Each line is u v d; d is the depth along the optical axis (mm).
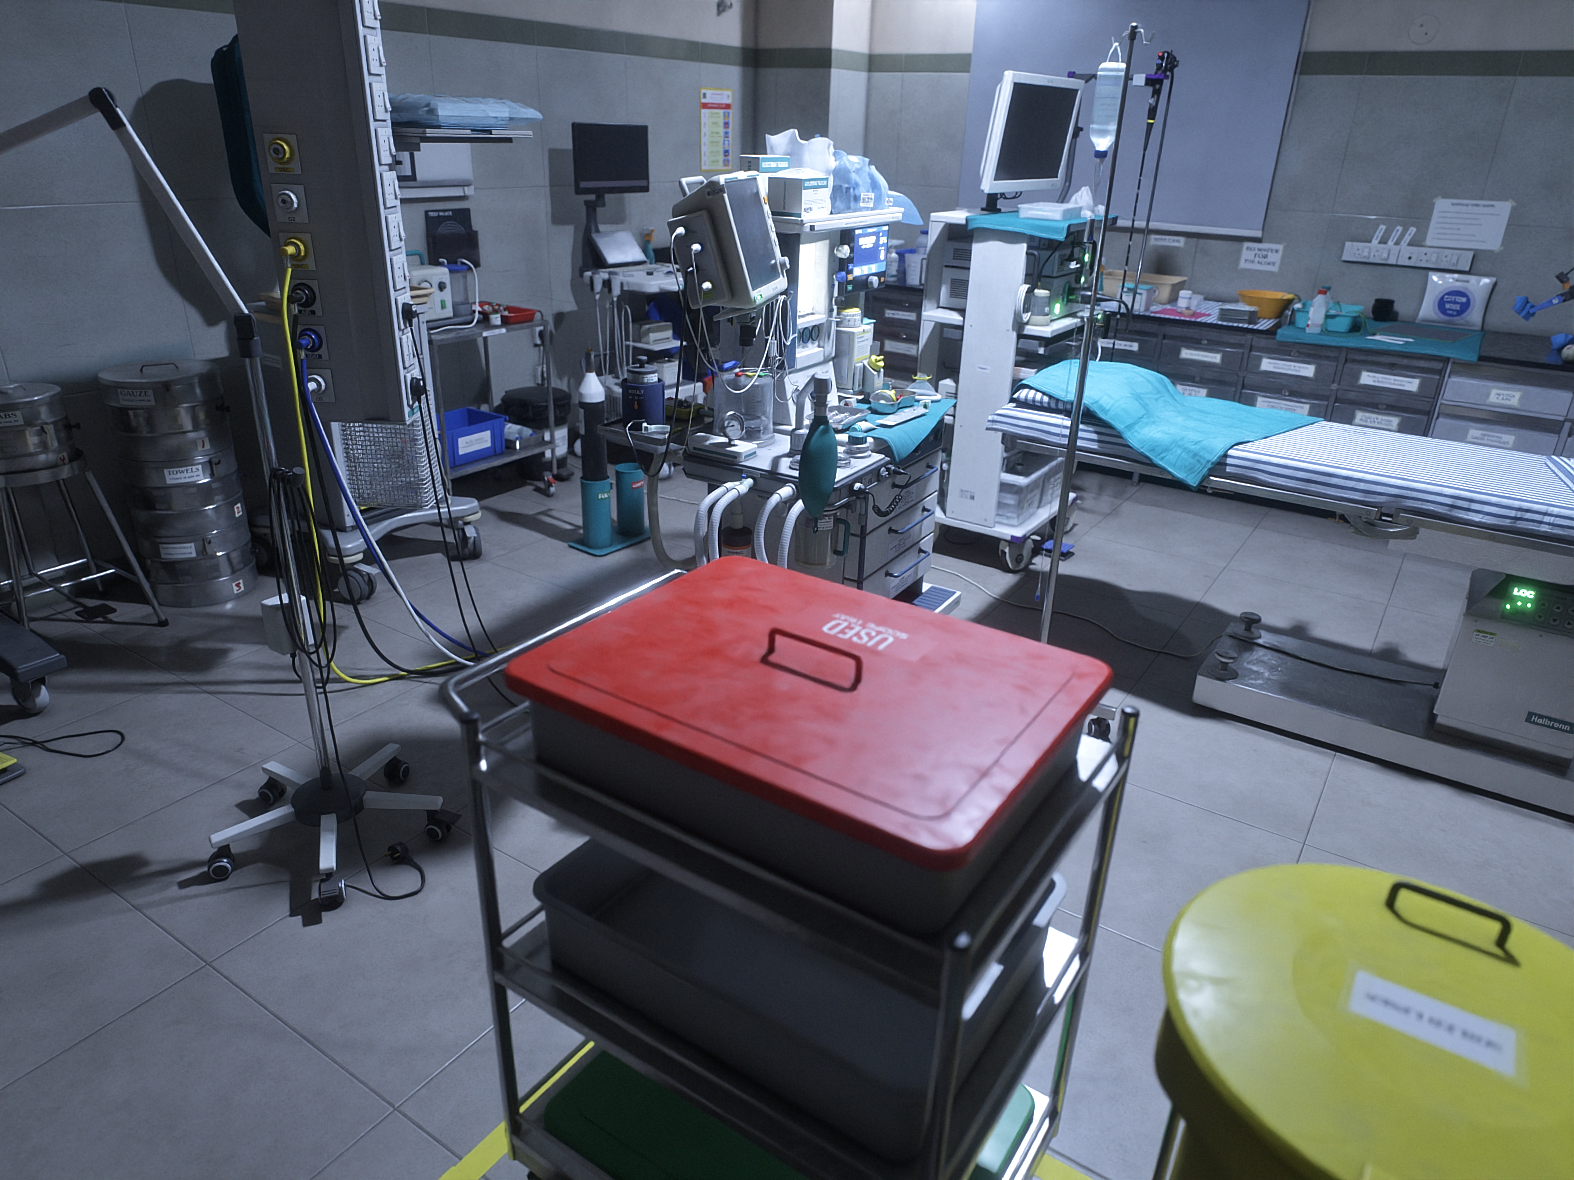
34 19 3191
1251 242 5295
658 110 5501
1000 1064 1344
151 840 2501
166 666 3274
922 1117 1184
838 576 2993
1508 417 4302
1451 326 4911
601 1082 1662
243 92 3291
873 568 3019
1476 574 2988
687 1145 1565
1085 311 4164
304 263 2747
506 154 4767
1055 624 3759
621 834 1207
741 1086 1300
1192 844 2616
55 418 3171
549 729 1301
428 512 3980
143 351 3689
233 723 2985
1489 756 2810
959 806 1060
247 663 3308
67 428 3229
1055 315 3929
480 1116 1843
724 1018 1292
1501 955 1041
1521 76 4511
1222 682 3152
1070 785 1326
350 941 2219
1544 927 2378
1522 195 4639
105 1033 1980
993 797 1076
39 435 3130
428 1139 1798
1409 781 2906
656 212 5684
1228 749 3028
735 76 5942
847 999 1429
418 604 3742
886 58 6035
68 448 3233
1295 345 4654
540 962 1480
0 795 2643
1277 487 2842
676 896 1607
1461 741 2876
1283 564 4362
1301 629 3787
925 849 997
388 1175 1735
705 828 1198
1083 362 2698
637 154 5046
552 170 5012
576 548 4274
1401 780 2909
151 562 3604
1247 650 3345
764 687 1267
